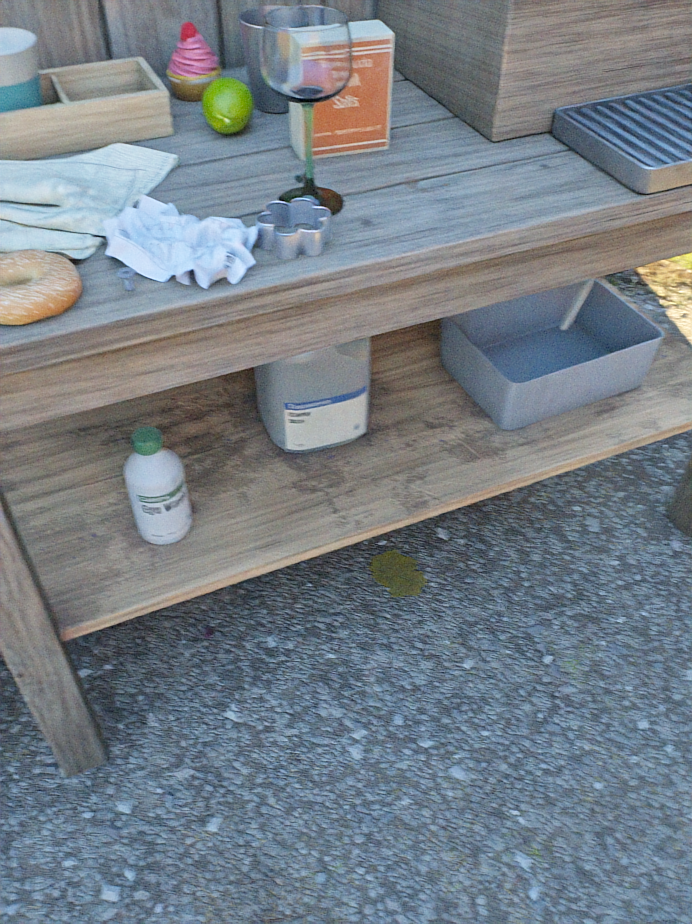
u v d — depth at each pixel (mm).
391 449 1202
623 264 928
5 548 814
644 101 942
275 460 1184
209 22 1048
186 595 1027
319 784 1130
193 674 1250
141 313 682
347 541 1091
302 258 744
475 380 1250
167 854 1063
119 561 1051
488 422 1245
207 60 980
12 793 1118
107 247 756
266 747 1167
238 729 1187
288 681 1242
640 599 1354
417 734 1183
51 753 1159
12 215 760
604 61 909
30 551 1062
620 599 1354
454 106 969
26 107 874
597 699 1224
